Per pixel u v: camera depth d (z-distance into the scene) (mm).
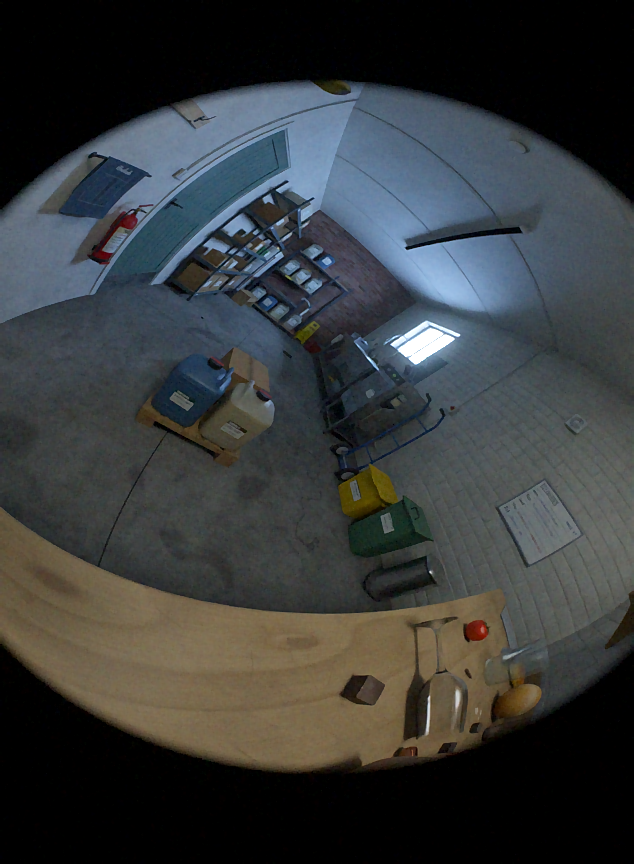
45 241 306
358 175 1442
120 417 981
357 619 176
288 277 4176
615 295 549
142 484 884
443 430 2337
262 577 998
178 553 796
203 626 93
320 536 1538
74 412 767
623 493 738
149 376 1300
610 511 766
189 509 993
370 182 1495
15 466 417
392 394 2447
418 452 2392
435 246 2120
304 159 1064
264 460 1675
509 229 906
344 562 1504
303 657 111
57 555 61
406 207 1657
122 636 54
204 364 1029
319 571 1286
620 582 381
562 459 1281
